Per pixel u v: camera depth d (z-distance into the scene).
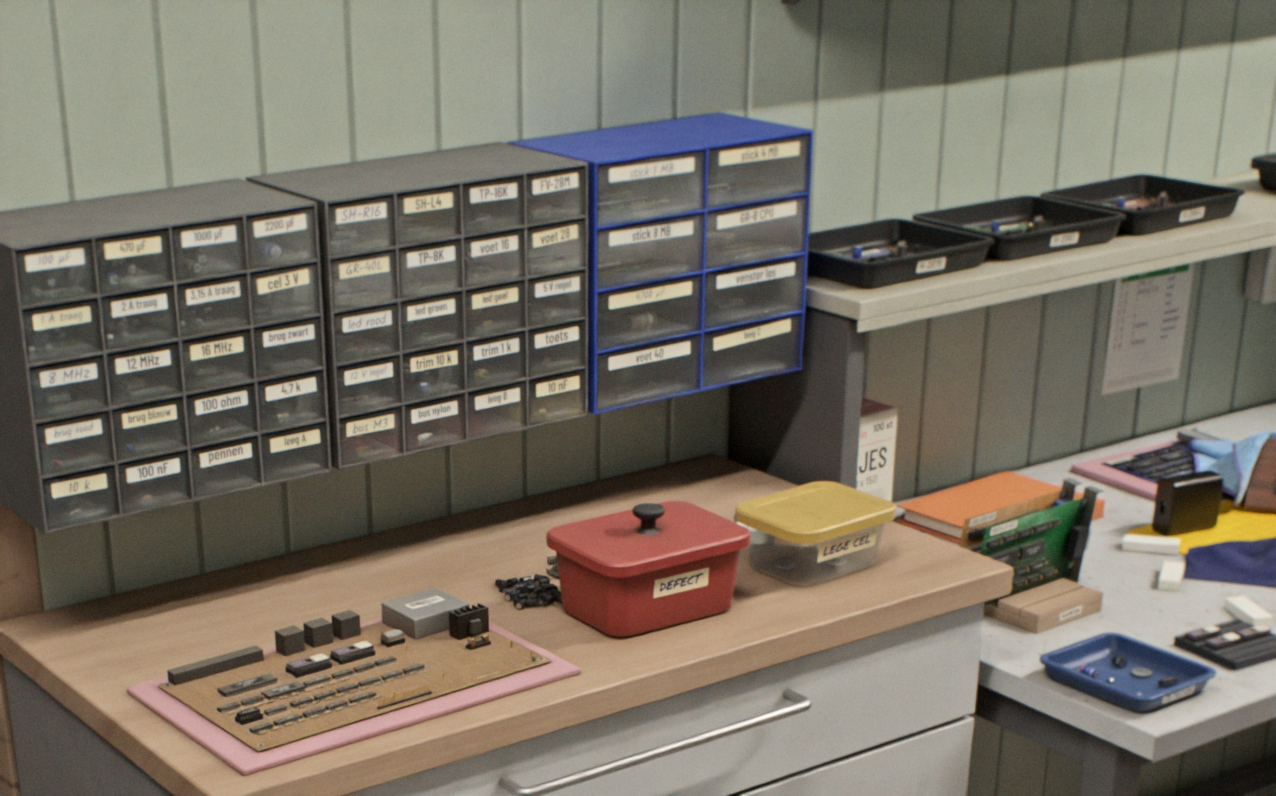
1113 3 2.536
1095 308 2.714
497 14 2.090
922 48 2.400
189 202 1.898
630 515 2.015
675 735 1.939
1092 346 2.738
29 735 2.037
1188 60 2.641
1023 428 2.722
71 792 1.978
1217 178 2.730
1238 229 2.478
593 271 2.076
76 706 1.889
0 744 2.104
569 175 2.018
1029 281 2.321
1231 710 2.065
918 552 2.133
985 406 2.669
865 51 2.357
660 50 2.209
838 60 2.341
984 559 2.110
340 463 1.996
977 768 2.921
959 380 2.626
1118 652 2.180
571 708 1.842
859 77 2.366
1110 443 2.825
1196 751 3.188
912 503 2.564
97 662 1.932
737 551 1.969
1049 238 2.356
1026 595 2.286
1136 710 2.058
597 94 2.188
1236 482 2.575
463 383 2.042
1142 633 2.240
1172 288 2.777
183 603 2.058
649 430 2.387
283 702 1.817
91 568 2.068
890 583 2.058
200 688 1.849
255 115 1.990
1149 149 2.661
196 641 1.971
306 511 2.179
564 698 1.835
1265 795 3.333
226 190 1.944
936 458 2.654
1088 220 2.446
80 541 2.051
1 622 2.026
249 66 1.969
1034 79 2.511
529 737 1.828
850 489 2.114
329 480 2.181
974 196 2.527
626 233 2.079
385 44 2.036
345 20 2.005
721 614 1.998
